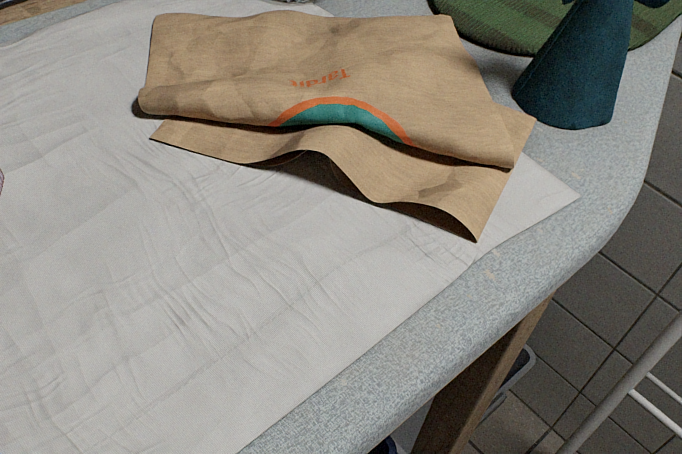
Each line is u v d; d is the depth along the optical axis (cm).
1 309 31.2
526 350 109.6
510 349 55.9
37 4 52.7
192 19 48.0
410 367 31.4
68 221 35.1
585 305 103.9
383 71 42.2
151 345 30.7
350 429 29.2
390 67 42.7
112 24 47.7
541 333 115.4
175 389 29.3
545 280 36.3
